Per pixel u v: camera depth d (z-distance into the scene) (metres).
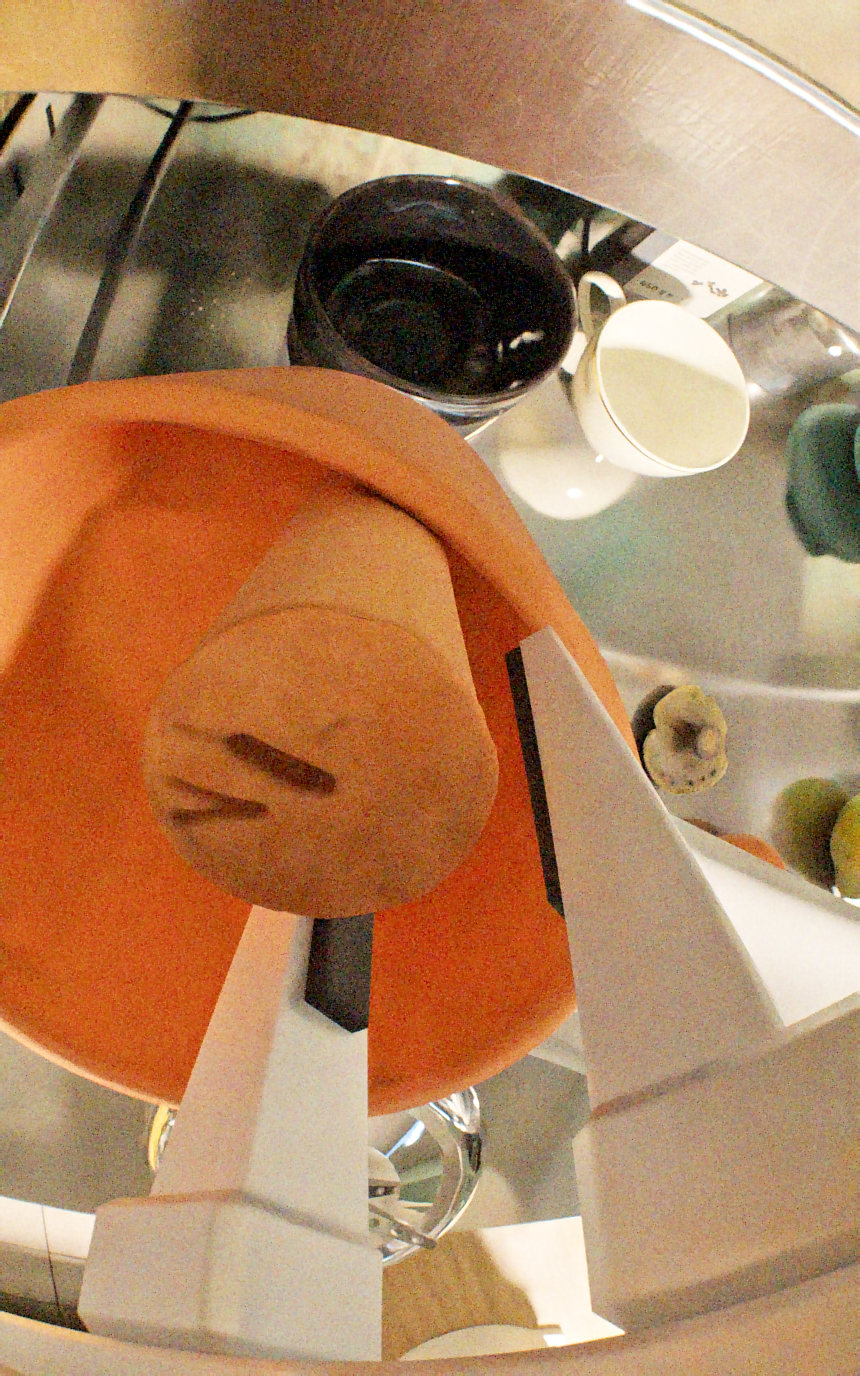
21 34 0.053
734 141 0.067
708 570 0.408
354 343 0.339
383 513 0.072
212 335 0.332
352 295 0.337
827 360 0.361
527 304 0.330
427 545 0.071
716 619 0.410
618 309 0.319
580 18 0.053
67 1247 1.070
